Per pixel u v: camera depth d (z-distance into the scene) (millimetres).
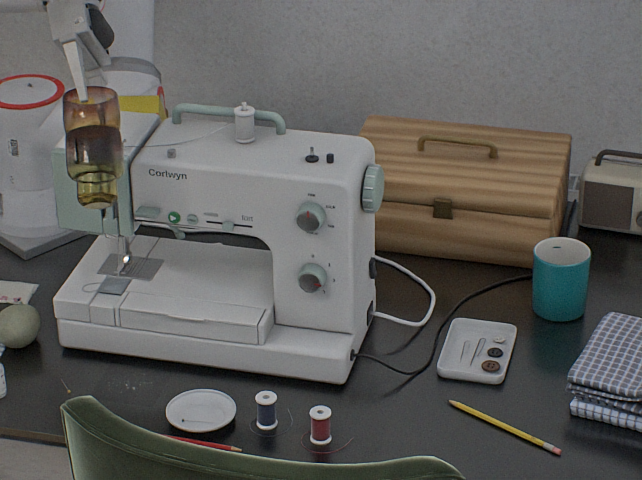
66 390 2276
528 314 2419
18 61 3110
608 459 2132
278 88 3003
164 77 3050
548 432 2181
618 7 2770
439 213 2504
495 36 2850
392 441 2170
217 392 2241
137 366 2322
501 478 2102
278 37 2952
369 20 2893
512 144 2597
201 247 2422
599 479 2098
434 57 2897
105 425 2007
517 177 2507
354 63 2941
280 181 2183
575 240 2407
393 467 1929
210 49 2998
